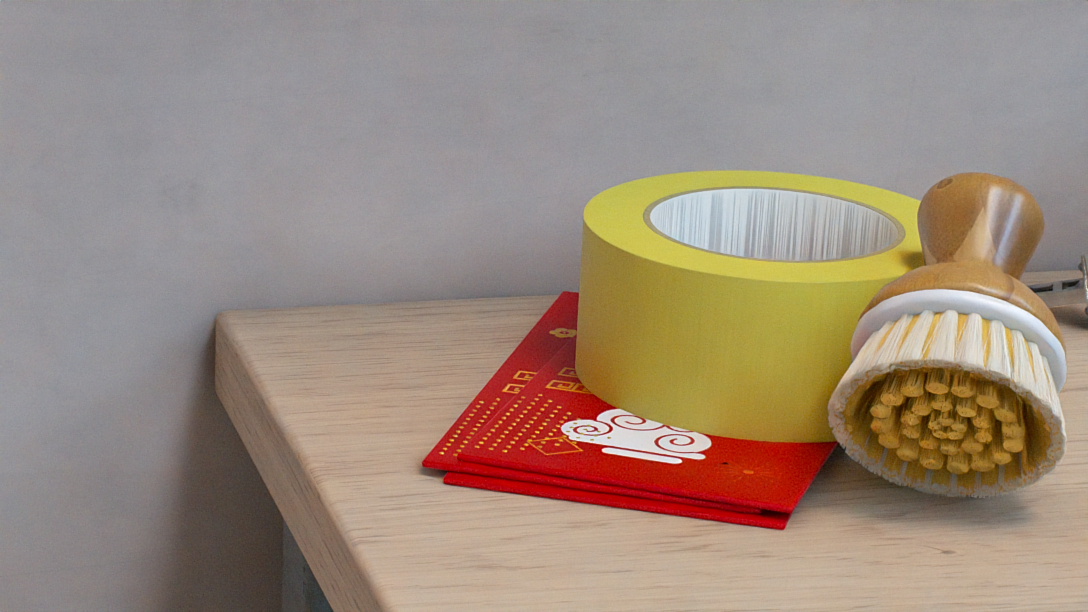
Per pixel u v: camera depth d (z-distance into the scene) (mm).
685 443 922
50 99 1004
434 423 948
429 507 884
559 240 1070
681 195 993
